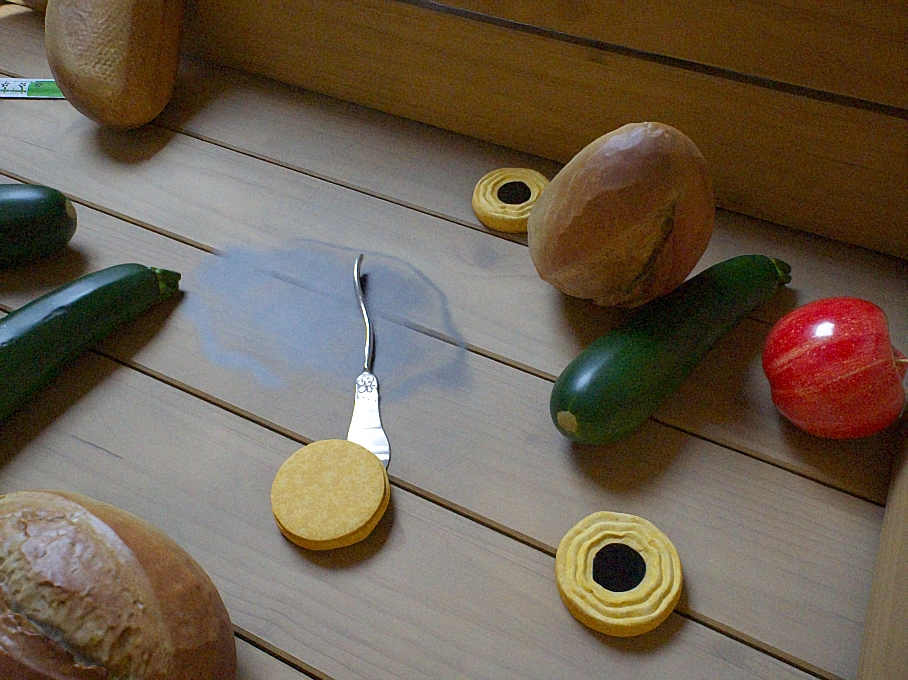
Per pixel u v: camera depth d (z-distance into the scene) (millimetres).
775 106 495
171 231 559
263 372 474
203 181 596
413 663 362
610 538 387
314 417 452
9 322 442
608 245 410
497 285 521
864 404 391
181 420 452
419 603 380
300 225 562
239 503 417
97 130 640
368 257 540
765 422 447
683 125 532
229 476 427
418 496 425
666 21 490
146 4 607
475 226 562
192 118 651
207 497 419
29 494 342
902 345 484
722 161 537
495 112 595
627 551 384
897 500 388
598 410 401
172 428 448
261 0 626
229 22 657
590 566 378
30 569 308
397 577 389
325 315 504
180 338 493
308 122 646
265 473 428
